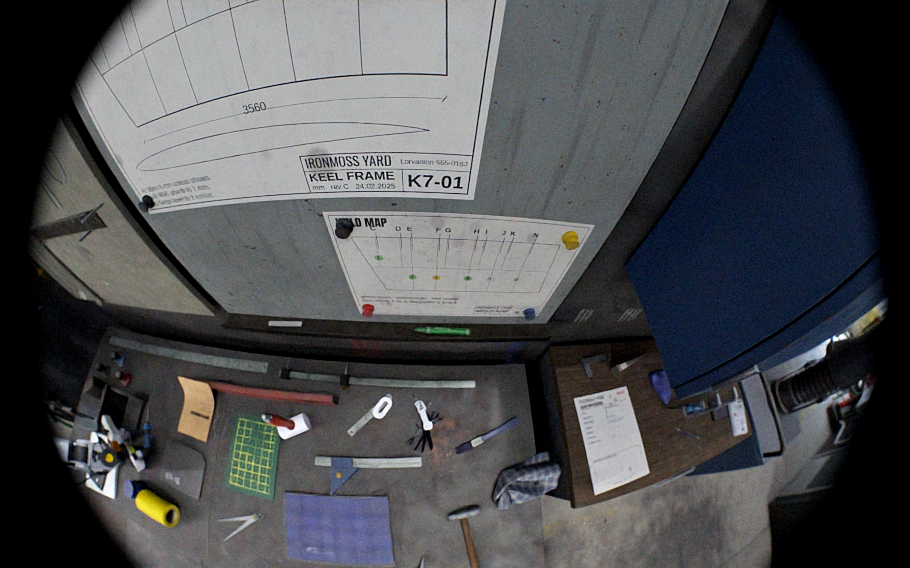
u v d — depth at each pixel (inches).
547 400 33.18
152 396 22.91
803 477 35.88
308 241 16.01
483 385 31.24
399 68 8.49
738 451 28.21
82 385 21.12
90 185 8.03
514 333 25.66
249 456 22.42
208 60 6.39
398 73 8.65
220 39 5.89
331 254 17.16
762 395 29.65
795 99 4.88
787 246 6.95
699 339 12.43
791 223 6.63
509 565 19.05
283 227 14.84
